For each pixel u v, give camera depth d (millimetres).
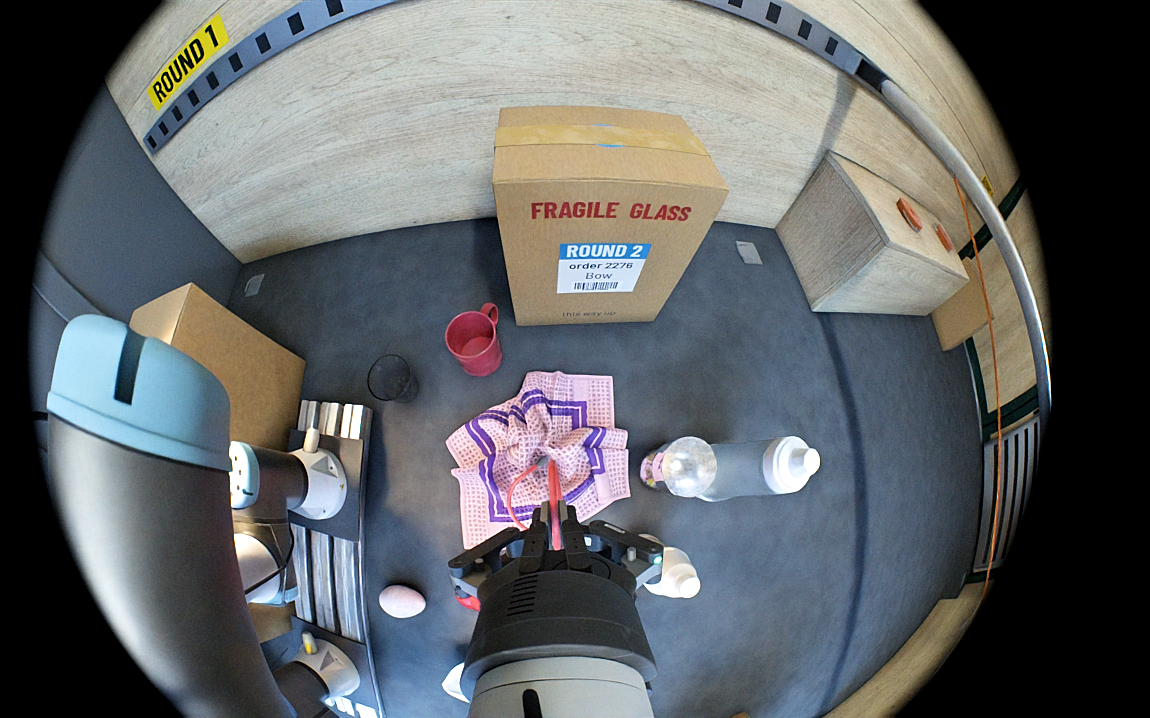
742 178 573
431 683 329
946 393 480
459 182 606
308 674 211
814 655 273
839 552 381
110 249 185
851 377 537
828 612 321
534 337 590
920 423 462
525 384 529
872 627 245
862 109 290
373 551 436
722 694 285
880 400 507
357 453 462
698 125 467
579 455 503
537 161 302
